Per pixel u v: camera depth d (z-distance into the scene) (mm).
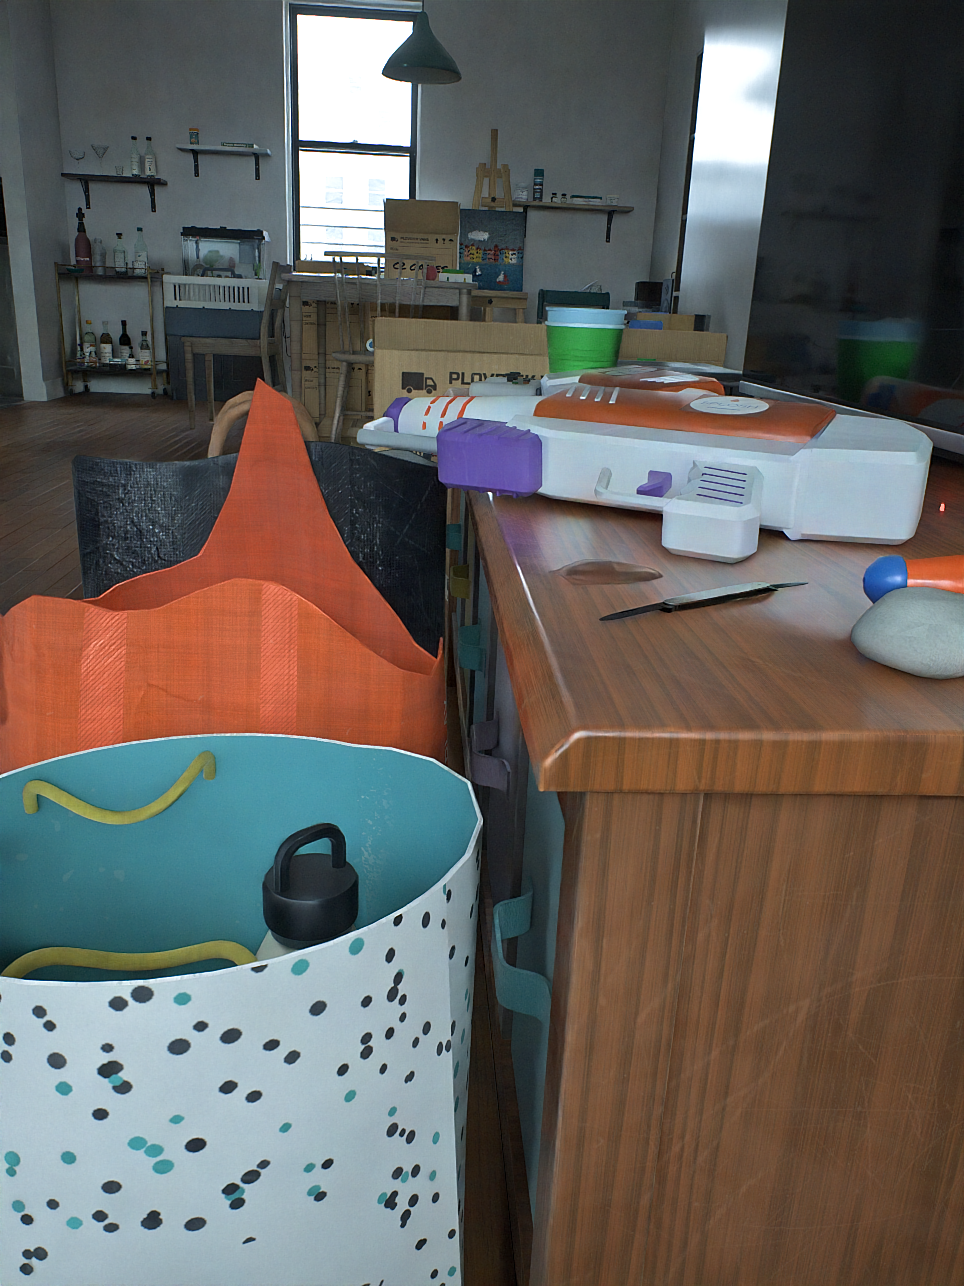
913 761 358
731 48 2700
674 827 377
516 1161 647
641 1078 414
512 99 6350
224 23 6120
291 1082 408
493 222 6164
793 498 639
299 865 523
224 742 602
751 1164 445
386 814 598
